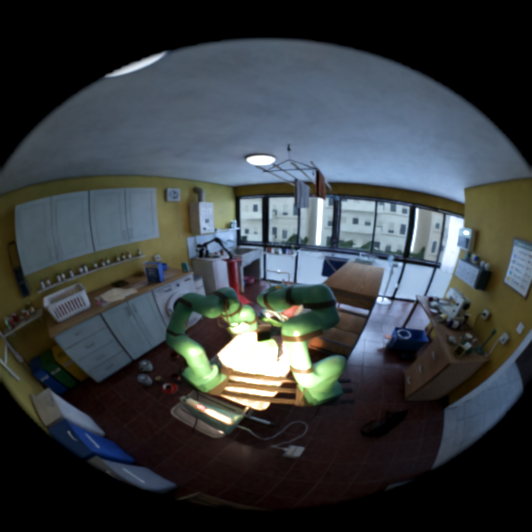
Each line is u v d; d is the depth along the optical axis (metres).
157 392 1.117
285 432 0.819
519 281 0.358
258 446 0.673
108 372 1.077
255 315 0.726
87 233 1.066
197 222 2.539
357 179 2.136
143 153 0.943
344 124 0.640
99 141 0.462
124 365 1.333
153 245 2.115
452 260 2.083
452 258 2.080
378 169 1.460
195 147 1.069
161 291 1.738
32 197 0.456
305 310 1.276
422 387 0.789
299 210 3.090
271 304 0.576
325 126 0.715
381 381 1.238
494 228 0.663
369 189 2.405
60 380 0.612
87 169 0.805
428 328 1.836
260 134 0.916
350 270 1.909
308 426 0.865
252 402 0.539
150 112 0.381
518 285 0.366
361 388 1.206
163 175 1.804
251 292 3.380
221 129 0.790
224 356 0.814
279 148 1.220
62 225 0.803
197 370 0.550
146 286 1.624
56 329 0.693
